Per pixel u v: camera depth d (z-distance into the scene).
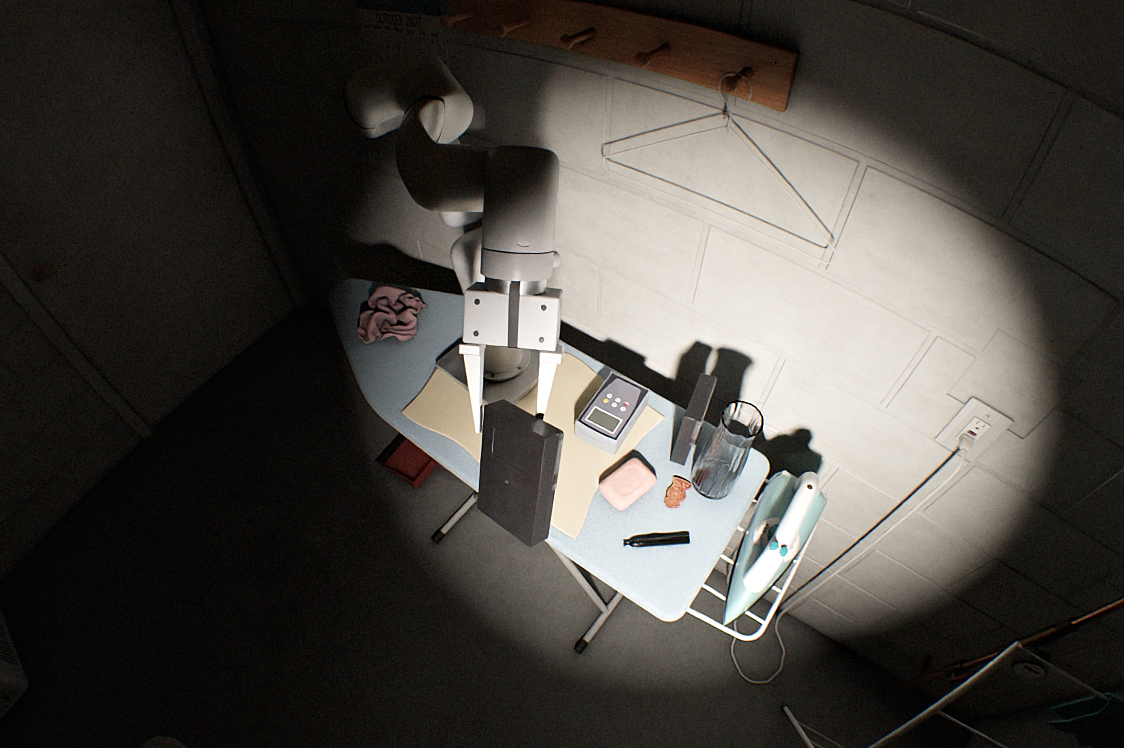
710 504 0.904
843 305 0.783
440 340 1.155
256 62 1.401
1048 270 0.520
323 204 1.744
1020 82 0.419
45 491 1.648
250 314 2.258
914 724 0.682
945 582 0.997
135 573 1.637
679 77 0.692
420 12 0.905
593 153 0.908
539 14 0.751
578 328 1.288
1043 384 0.610
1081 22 0.330
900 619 1.194
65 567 1.620
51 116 1.169
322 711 1.395
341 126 1.347
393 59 0.652
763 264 0.837
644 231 0.957
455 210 0.563
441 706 1.424
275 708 1.388
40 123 1.149
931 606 1.078
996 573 0.874
